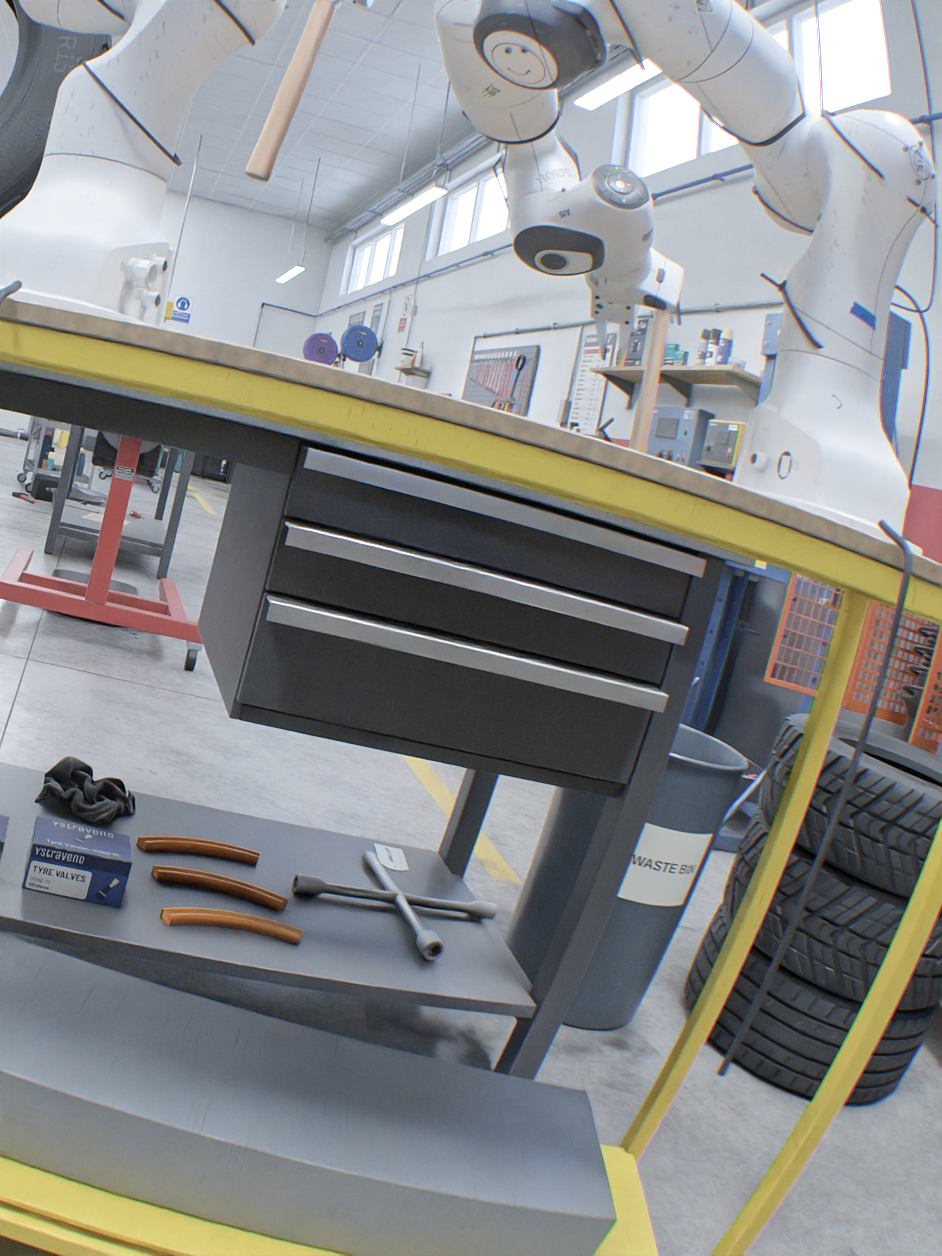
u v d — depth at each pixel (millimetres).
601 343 1292
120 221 831
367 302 11930
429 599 1250
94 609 3649
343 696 1280
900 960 600
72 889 1456
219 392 719
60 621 4006
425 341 9236
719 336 3898
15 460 11022
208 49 832
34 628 3805
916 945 594
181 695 3331
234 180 13230
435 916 1609
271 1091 943
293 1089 951
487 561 1235
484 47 764
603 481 649
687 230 4483
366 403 691
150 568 5762
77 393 1243
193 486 13080
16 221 815
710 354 3929
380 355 10872
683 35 651
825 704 902
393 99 8291
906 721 2144
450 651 1225
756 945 1532
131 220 844
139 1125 879
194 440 1242
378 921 1559
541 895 1692
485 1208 795
